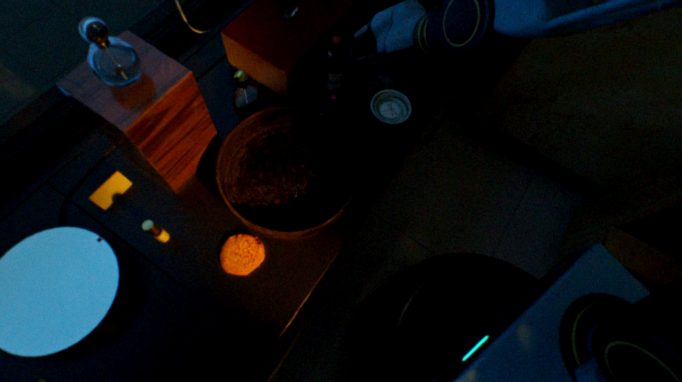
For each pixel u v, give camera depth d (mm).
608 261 572
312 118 777
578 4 336
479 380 490
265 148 791
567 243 1326
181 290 667
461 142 1502
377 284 1248
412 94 886
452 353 898
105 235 694
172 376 613
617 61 992
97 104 531
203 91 839
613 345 430
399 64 527
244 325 653
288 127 807
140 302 654
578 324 530
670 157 1114
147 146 578
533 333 520
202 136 696
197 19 890
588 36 986
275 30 798
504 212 1394
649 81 984
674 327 385
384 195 1380
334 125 755
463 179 1435
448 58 940
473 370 494
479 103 1380
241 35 784
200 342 637
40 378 596
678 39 877
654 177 1083
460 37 401
